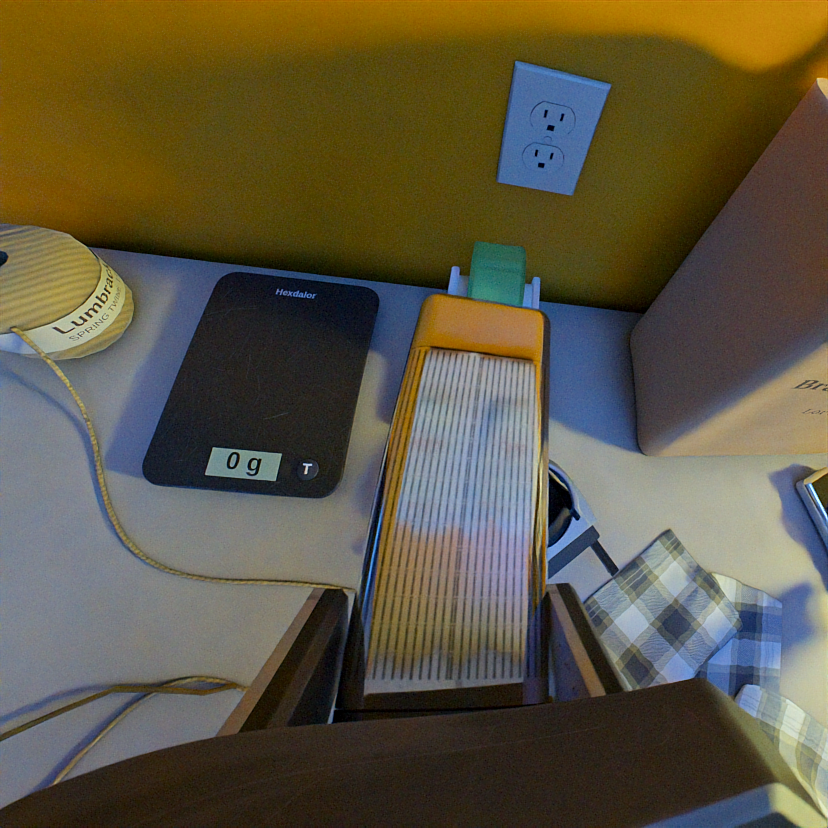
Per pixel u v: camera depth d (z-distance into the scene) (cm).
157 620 27.3
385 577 10.2
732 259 34.6
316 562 33.2
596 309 55.9
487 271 31.2
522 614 10.7
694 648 37.8
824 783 35.4
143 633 26.8
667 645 37.6
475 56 28.6
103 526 28.8
